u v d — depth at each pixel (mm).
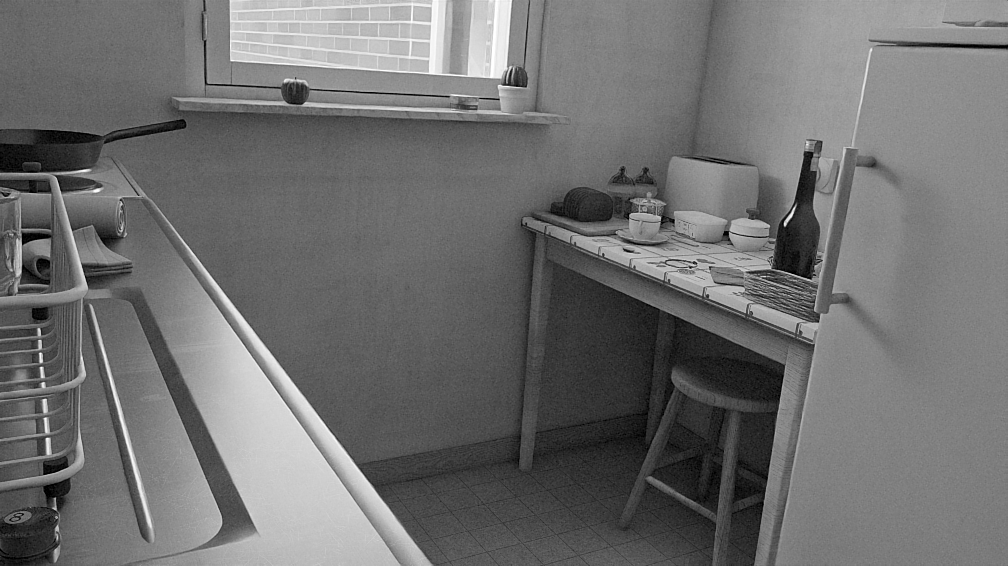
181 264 936
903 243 1249
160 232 1078
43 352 612
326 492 483
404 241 2129
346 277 2076
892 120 1251
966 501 1189
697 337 2557
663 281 1772
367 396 2194
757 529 2209
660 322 2559
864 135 1295
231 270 1930
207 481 497
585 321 2493
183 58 1762
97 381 625
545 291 2277
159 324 739
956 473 1199
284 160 1924
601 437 2634
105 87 1705
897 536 1289
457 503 2220
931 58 1192
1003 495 1142
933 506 1234
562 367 2496
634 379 2655
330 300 2071
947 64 1172
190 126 1805
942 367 1207
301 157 1942
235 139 1858
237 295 1953
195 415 569
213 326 744
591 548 2062
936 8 1830
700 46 2434
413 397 2265
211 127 1826
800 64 2156
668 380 2688
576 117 2287
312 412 583
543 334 2315
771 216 2273
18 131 1582
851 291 1333
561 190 2326
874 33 1268
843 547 1378
